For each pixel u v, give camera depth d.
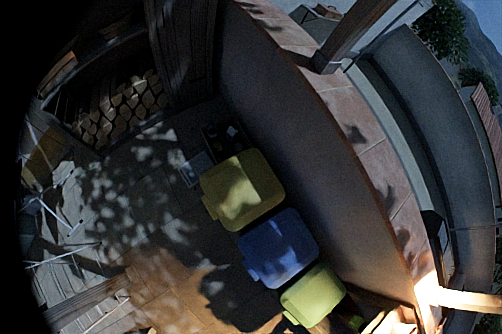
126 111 0.714
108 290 0.445
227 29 0.693
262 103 0.874
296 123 0.737
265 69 0.679
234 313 1.097
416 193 2.416
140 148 0.982
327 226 1.020
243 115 1.184
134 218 0.897
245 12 0.480
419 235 0.639
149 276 0.867
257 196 0.840
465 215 2.587
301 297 0.834
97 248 0.655
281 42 0.507
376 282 0.875
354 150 0.537
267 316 1.200
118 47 0.378
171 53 0.594
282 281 0.816
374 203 0.608
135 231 0.885
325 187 0.824
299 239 0.892
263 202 0.847
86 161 0.669
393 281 0.730
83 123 0.403
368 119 0.607
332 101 0.539
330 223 0.970
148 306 0.789
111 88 0.507
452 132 2.204
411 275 0.579
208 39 0.677
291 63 0.518
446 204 2.919
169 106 1.047
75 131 0.363
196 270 1.056
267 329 1.170
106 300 0.572
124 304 0.671
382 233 0.648
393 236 0.575
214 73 1.247
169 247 0.998
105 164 0.795
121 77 0.505
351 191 0.684
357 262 0.944
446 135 2.340
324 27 1.473
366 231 0.731
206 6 0.430
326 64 0.494
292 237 0.878
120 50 0.415
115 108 0.606
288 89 0.646
